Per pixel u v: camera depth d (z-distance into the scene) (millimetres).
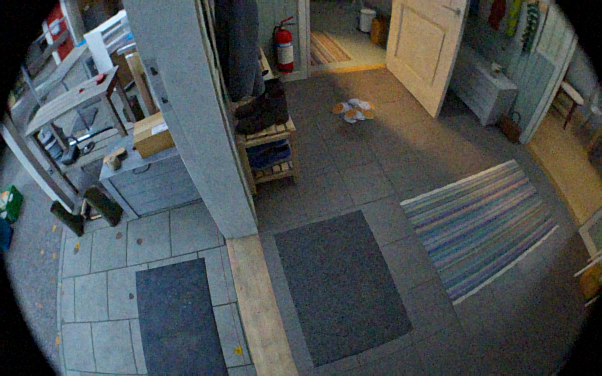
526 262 1432
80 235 1606
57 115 1253
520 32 1608
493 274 1412
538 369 969
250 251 1581
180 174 1561
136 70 1695
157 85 773
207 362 1192
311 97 2415
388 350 1229
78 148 1732
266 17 1992
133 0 521
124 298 1375
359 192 1811
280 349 1252
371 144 2062
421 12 1838
